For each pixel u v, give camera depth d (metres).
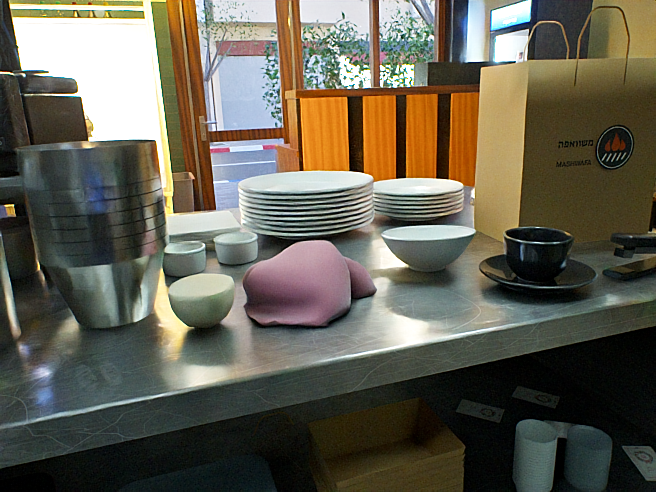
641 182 0.873
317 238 0.965
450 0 4.774
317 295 0.588
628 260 0.773
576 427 0.989
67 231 0.536
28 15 3.842
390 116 2.953
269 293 0.600
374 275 0.746
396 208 1.057
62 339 0.576
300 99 2.776
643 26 4.581
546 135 0.813
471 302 0.636
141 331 0.589
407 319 0.594
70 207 0.529
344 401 1.106
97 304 0.580
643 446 0.929
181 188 3.981
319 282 0.595
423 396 1.113
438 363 0.547
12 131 0.698
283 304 0.604
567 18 4.548
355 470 0.781
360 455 0.814
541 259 0.646
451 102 3.065
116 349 0.546
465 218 1.086
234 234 0.875
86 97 3.476
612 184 0.861
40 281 0.780
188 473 0.905
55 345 0.561
